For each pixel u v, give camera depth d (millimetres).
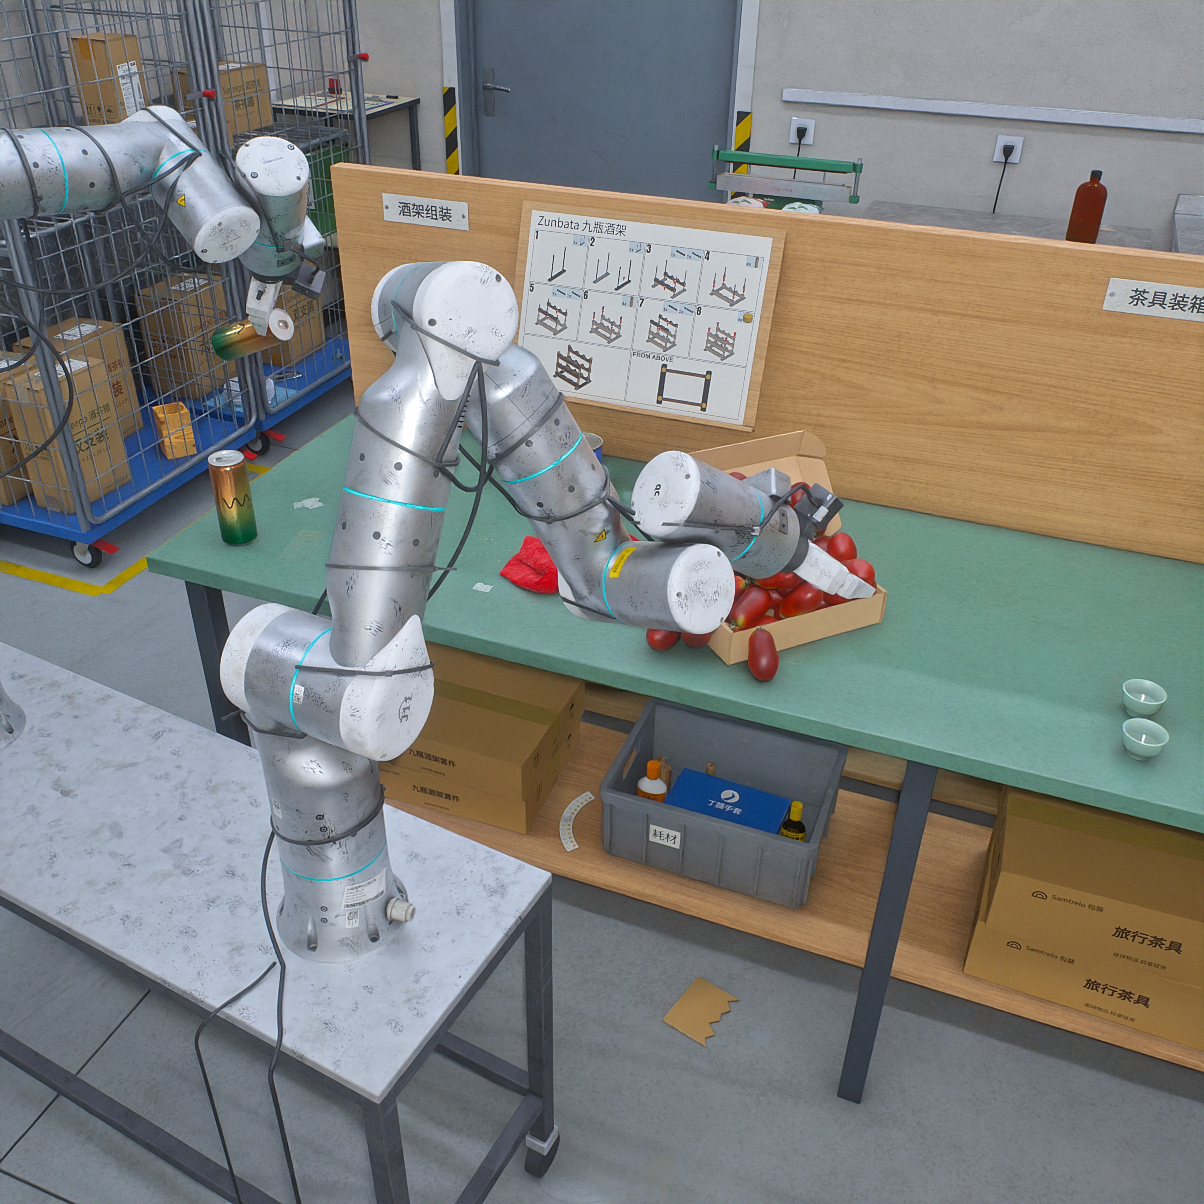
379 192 2047
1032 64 3680
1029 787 1424
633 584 1274
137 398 3692
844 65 3883
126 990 2082
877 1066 1971
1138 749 1415
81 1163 1806
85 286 3679
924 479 1941
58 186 1440
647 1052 1988
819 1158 1829
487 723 2203
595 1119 1881
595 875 2119
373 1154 1274
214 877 1454
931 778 1521
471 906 1420
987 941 1886
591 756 2401
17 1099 1897
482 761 2133
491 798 2185
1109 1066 1977
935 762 1457
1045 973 1870
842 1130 1870
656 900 2078
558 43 4287
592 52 4258
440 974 1332
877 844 2196
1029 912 1810
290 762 1212
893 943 1696
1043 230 3683
